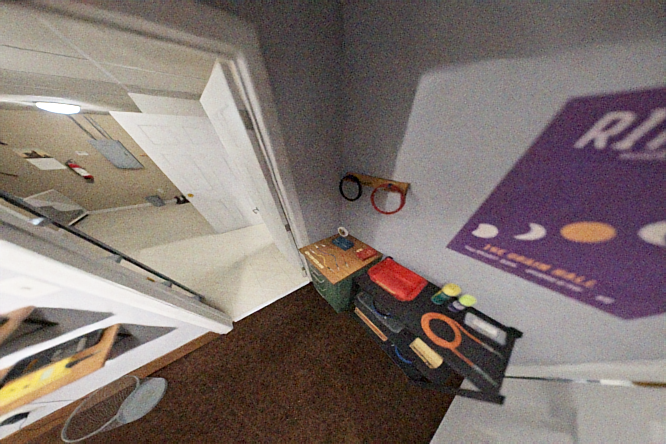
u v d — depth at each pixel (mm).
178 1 353
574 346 507
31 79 1176
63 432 702
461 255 645
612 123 290
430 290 784
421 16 403
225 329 1236
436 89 450
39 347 604
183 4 358
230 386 992
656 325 366
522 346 642
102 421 868
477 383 482
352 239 1193
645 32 239
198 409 907
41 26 634
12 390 509
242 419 874
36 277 489
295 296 1569
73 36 694
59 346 625
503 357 534
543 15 289
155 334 885
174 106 1689
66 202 3073
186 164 1868
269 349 1169
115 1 319
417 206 686
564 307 477
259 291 1622
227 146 1126
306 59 552
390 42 476
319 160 826
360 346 1186
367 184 828
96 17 342
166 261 2027
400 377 1030
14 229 450
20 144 2483
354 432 835
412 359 793
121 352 827
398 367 1076
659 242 313
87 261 577
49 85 1302
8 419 679
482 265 601
